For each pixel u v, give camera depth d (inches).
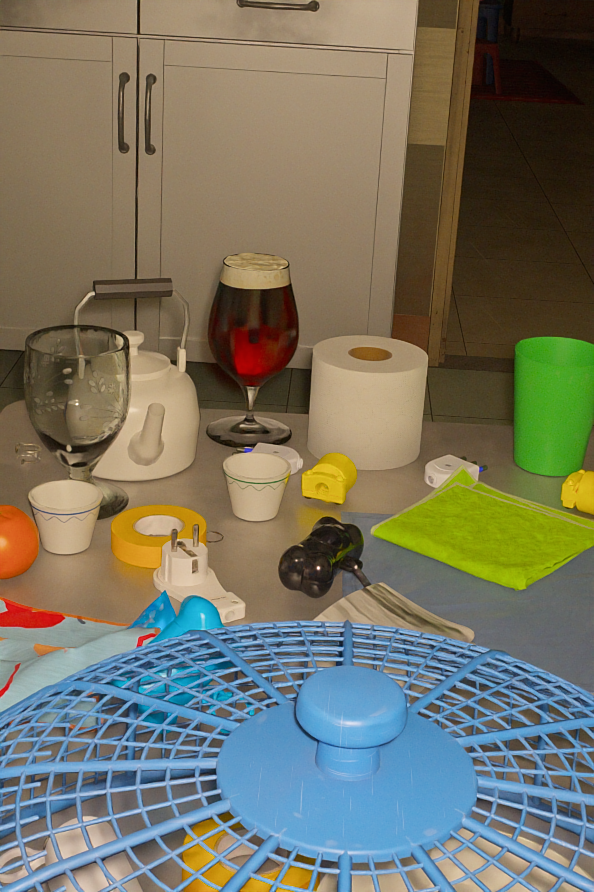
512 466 54.13
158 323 108.93
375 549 46.91
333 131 103.23
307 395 118.54
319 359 52.66
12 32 101.22
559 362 54.67
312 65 101.23
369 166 104.07
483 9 287.27
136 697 26.00
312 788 23.09
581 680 40.00
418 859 21.90
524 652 41.26
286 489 51.05
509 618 43.08
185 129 103.61
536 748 36.85
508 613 43.37
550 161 219.52
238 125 103.34
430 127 118.88
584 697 27.38
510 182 203.25
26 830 32.70
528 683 31.01
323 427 53.21
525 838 32.28
